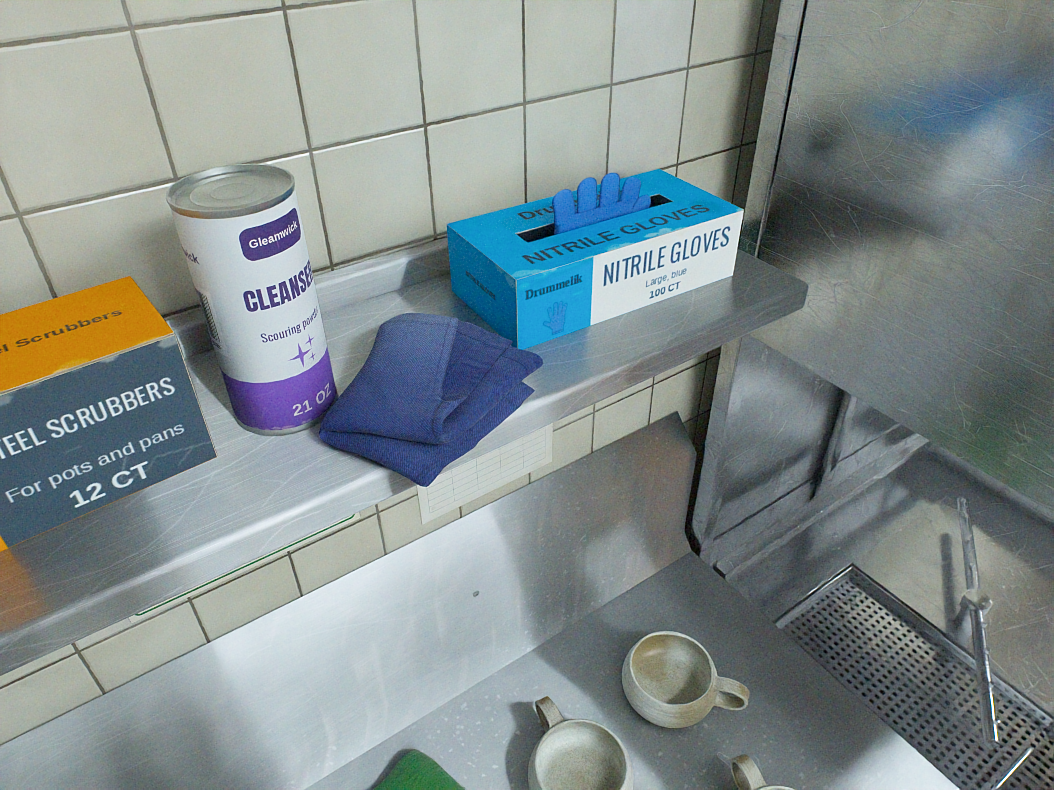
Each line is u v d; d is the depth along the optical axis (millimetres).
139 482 501
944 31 652
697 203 706
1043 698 1152
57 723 759
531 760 923
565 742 976
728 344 1016
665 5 761
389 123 654
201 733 820
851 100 746
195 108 560
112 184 553
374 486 520
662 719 976
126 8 505
